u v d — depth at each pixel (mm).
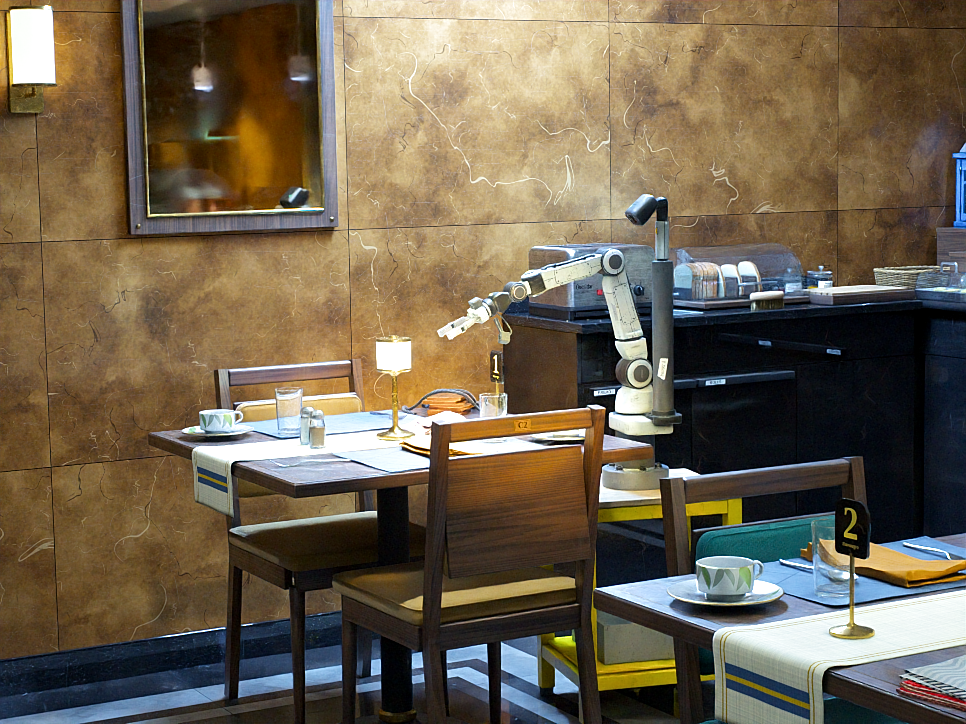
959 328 5965
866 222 6495
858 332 5971
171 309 5316
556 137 5871
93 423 5236
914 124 6560
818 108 6353
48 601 5218
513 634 4182
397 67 5588
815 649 2617
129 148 5194
